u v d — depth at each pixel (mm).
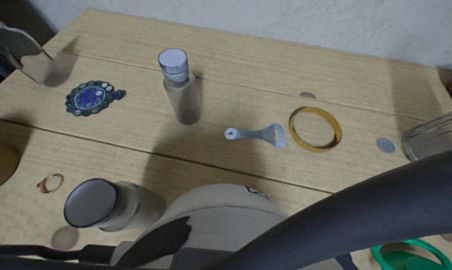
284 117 245
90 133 220
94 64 279
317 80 283
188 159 210
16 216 173
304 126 239
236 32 341
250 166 208
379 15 268
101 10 354
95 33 317
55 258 69
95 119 230
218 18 324
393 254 167
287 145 224
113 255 68
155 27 334
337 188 200
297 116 247
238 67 290
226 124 235
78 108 233
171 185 194
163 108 244
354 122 246
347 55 318
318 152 217
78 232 169
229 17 318
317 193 196
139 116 236
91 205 94
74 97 242
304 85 277
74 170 197
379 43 304
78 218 90
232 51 309
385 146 227
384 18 270
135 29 328
